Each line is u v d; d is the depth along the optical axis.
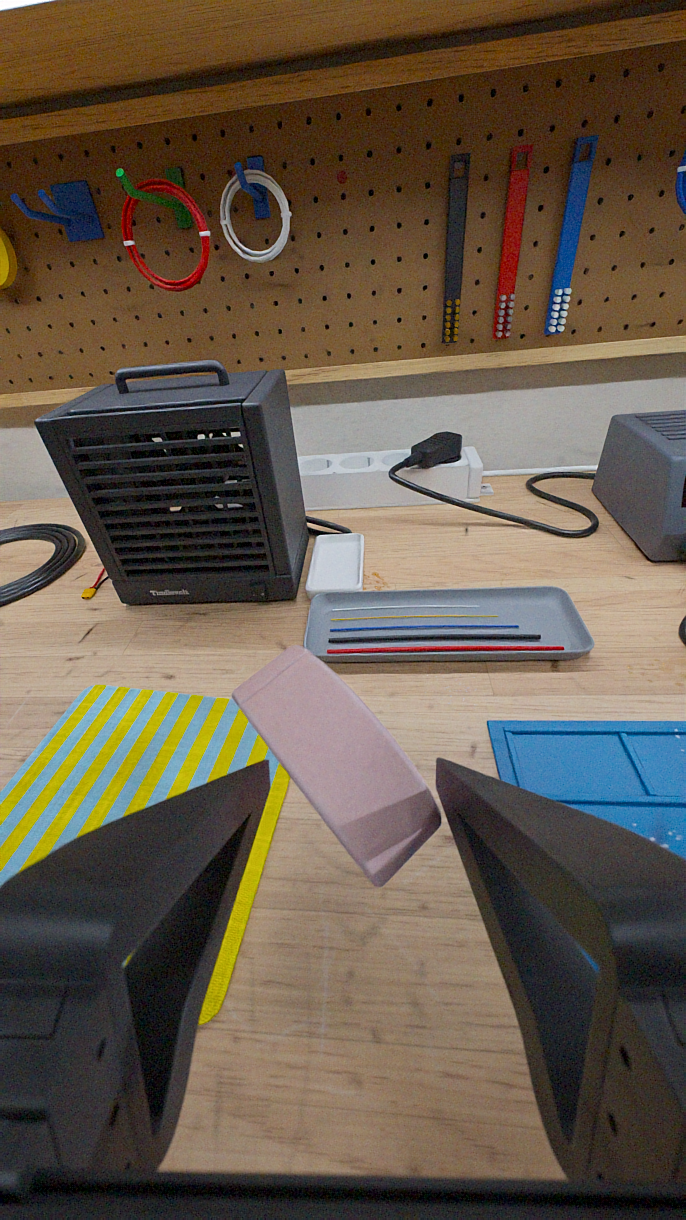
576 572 0.390
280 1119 0.160
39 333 0.498
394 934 0.200
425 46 0.369
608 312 0.450
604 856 0.071
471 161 0.391
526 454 0.565
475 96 0.367
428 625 0.346
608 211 0.404
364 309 0.463
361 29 0.332
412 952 0.194
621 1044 0.057
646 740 0.258
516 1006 0.087
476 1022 0.175
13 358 0.516
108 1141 0.060
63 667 0.355
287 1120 0.160
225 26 0.305
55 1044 0.053
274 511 0.337
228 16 0.293
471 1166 0.149
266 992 0.188
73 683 0.340
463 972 0.187
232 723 0.294
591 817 0.086
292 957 0.196
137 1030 0.081
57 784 0.271
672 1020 0.054
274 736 0.111
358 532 0.477
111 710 0.312
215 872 0.105
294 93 0.373
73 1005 0.057
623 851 0.072
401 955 0.194
